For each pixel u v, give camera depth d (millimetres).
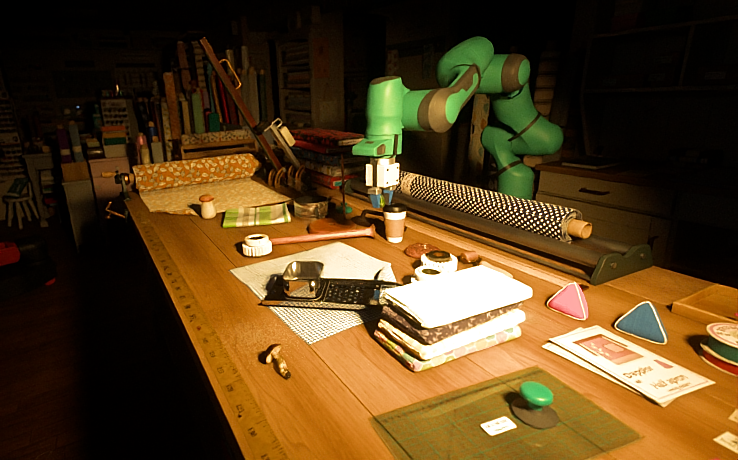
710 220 1773
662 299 899
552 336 784
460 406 627
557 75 2641
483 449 557
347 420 608
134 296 2984
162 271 1133
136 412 1920
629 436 575
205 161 2047
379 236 1311
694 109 2128
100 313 2784
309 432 591
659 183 1883
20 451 1769
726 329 710
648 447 559
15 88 8398
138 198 1924
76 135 3717
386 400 642
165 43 9117
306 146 2058
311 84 5683
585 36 3034
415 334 699
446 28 4059
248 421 614
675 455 549
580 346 735
